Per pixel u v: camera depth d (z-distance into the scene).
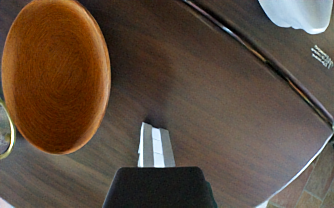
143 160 0.205
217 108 0.280
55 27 0.231
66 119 0.248
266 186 0.312
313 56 0.276
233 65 0.270
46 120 0.241
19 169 0.279
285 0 0.202
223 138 0.289
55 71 0.248
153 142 0.254
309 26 0.190
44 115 0.242
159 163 0.231
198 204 0.061
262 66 0.274
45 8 0.208
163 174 0.079
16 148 0.272
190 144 0.287
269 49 0.269
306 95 0.293
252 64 0.272
